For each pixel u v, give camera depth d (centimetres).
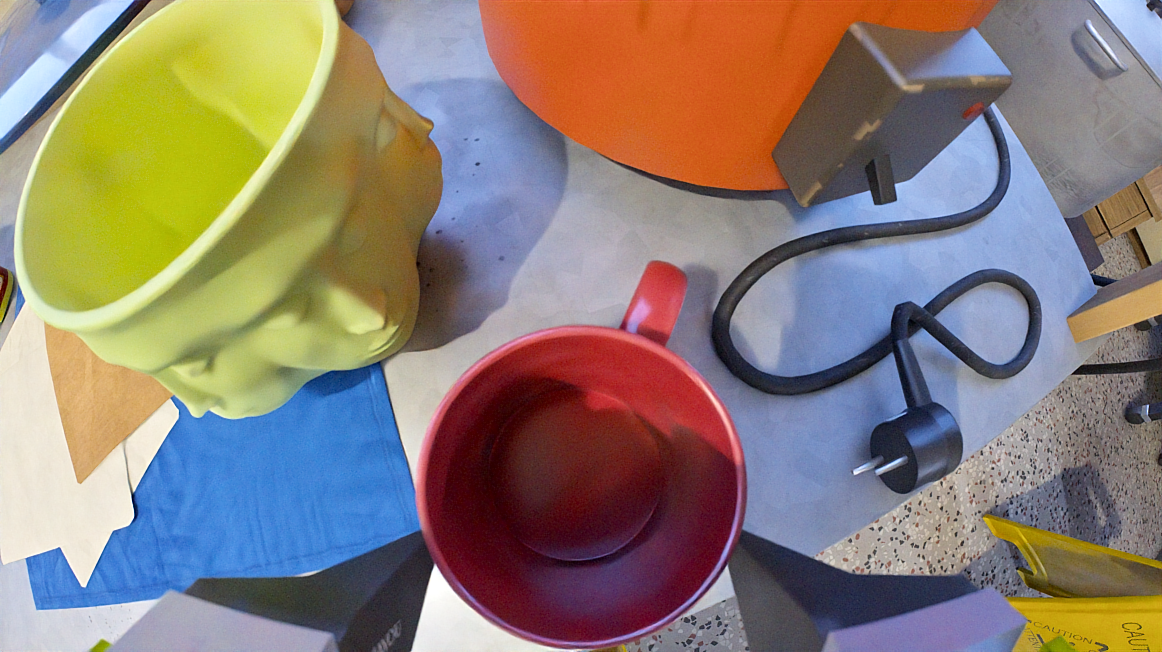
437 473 11.7
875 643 5.5
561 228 23.2
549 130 24.9
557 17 14.5
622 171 24.3
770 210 24.0
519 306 22.1
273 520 18.7
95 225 12.4
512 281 22.4
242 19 12.9
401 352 21.3
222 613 5.9
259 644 5.4
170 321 9.1
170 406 19.8
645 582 13.1
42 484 17.6
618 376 16.1
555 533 19.0
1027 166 26.7
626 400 19.6
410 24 27.5
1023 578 72.1
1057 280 23.9
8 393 18.9
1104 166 33.0
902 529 76.6
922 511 77.6
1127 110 26.1
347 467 19.6
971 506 77.6
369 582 8.2
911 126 12.4
